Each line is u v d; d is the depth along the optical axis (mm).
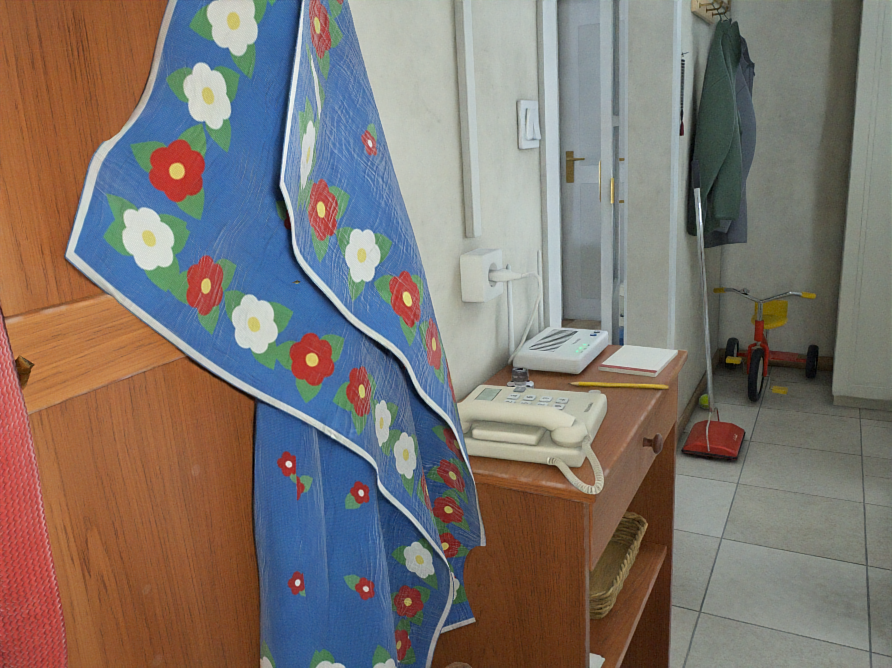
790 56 3438
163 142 575
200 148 578
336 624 747
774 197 3627
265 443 699
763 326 3279
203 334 614
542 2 1349
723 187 2749
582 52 4515
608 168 2636
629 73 2510
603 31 2520
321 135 573
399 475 762
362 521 744
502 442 939
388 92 939
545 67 1385
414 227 1021
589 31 4463
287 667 716
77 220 515
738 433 2926
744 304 3826
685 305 2972
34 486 427
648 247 2632
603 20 2510
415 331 669
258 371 648
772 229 3669
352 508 745
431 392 700
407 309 663
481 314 1238
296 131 497
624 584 1333
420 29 997
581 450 905
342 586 746
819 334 3690
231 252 614
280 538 700
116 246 542
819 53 3380
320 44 579
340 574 745
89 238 526
